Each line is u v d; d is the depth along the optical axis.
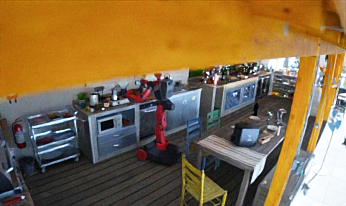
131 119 4.050
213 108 5.385
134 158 3.749
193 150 3.255
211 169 3.510
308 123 5.478
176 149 3.539
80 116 3.525
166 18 0.373
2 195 1.422
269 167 3.535
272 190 2.051
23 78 0.236
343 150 3.969
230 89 5.775
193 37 0.436
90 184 2.987
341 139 4.482
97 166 3.438
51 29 0.246
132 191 2.925
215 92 5.747
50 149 3.512
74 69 0.282
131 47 0.339
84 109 3.454
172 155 3.556
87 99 3.838
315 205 2.539
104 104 3.526
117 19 0.308
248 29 0.596
